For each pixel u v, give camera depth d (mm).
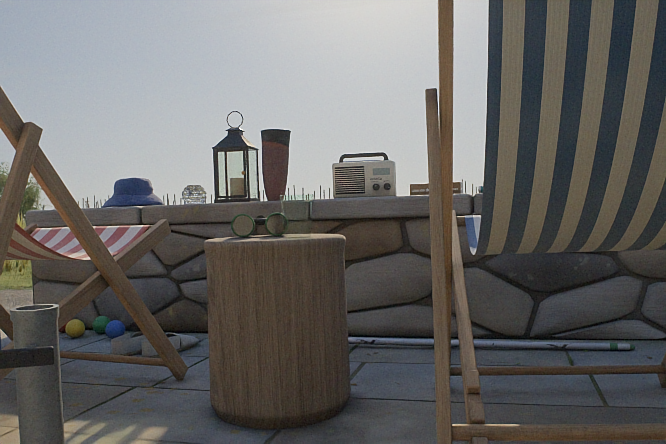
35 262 2578
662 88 884
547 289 2065
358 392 1550
